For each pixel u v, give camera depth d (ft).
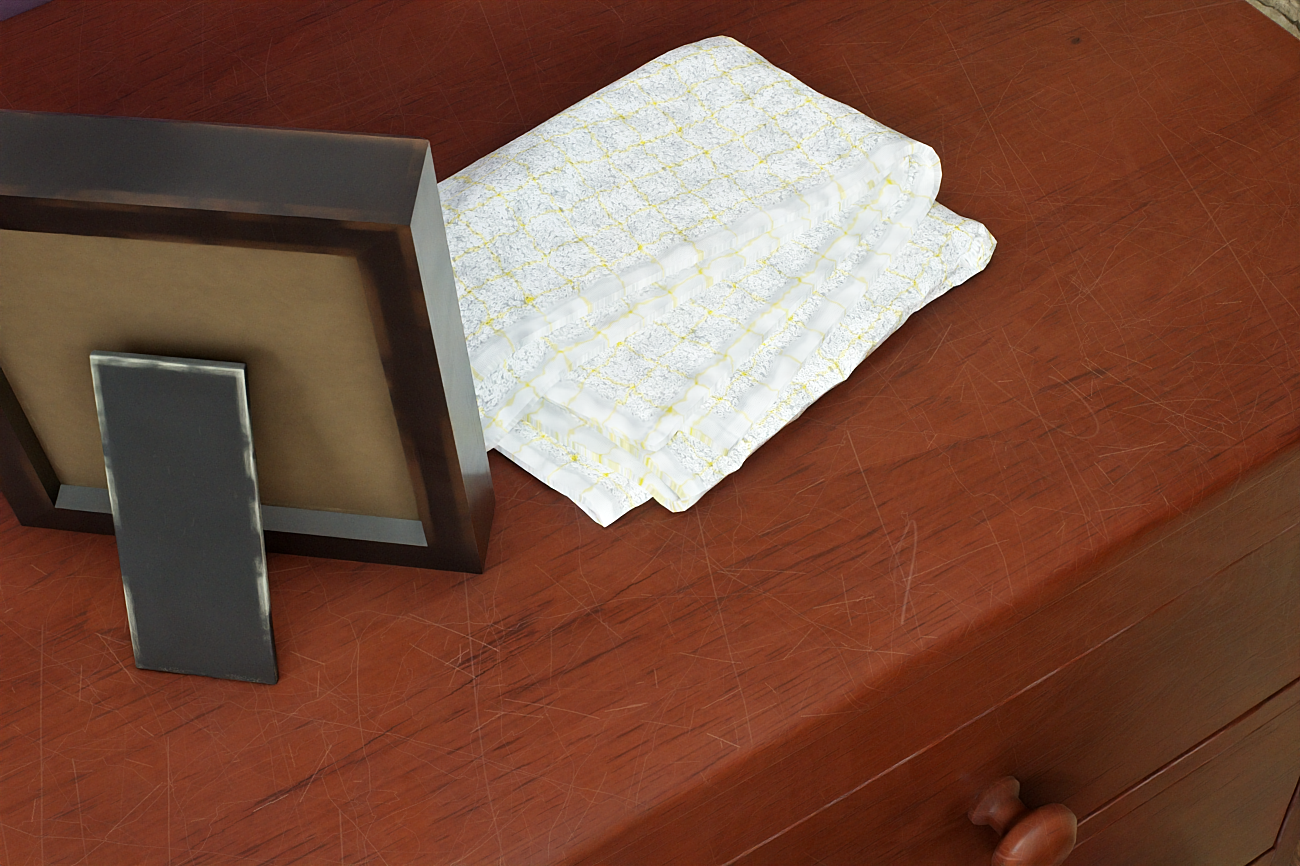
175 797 2.405
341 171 2.051
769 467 2.723
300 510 2.600
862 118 2.956
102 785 2.416
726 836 2.725
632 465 2.670
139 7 3.377
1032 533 2.647
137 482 2.359
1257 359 2.839
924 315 2.898
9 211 2.080
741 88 3.024
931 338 2.870
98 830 2.376
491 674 2.517
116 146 2.079
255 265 2.166
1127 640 3.048
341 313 2.222
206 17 3.355
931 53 3.272
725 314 2.788
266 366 2.330
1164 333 2.873
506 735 2.460
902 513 2.671
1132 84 3.223
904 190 2.944
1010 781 3.093
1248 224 3.015
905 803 2.965
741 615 2.570
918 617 2.571
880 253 2.876
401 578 2.612
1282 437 2.775
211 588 2.432
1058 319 2.891
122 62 3.284
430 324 2.158
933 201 2.931
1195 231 3.006
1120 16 3.335
